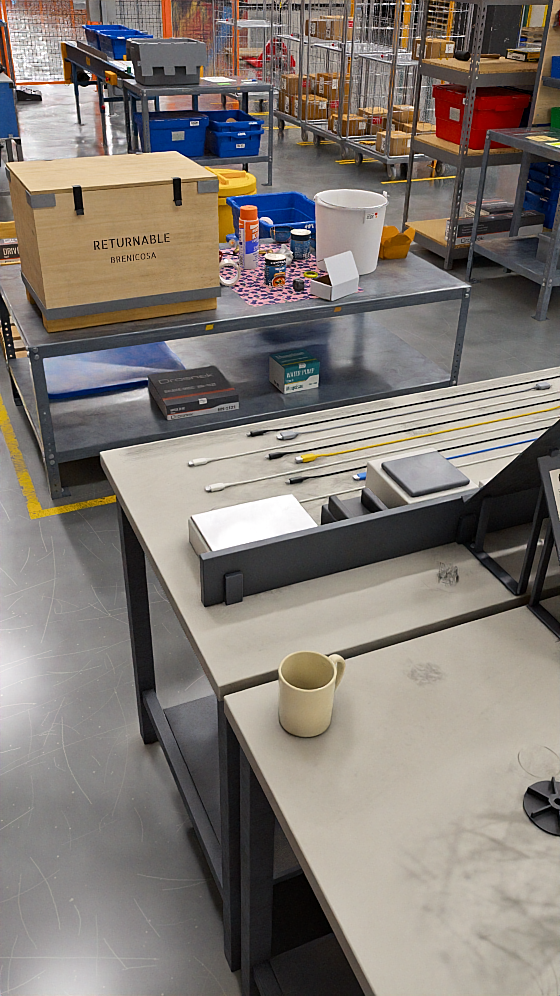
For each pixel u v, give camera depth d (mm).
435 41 7269
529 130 4949
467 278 5416
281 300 3304
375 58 7461
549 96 5013
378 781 1127
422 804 1098
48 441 3088
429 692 1263
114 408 3424
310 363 3549
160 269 3004
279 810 1094
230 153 7181
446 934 955
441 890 999
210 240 3028
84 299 2942
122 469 1772
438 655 1329
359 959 929
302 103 8960
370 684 1274
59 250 2820
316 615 1402
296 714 1159
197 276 3078
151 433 3258
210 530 1493
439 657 1326
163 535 1580
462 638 1363
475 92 5028
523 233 5762
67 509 3167
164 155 3174
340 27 8646
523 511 1616
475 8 11651
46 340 2928
